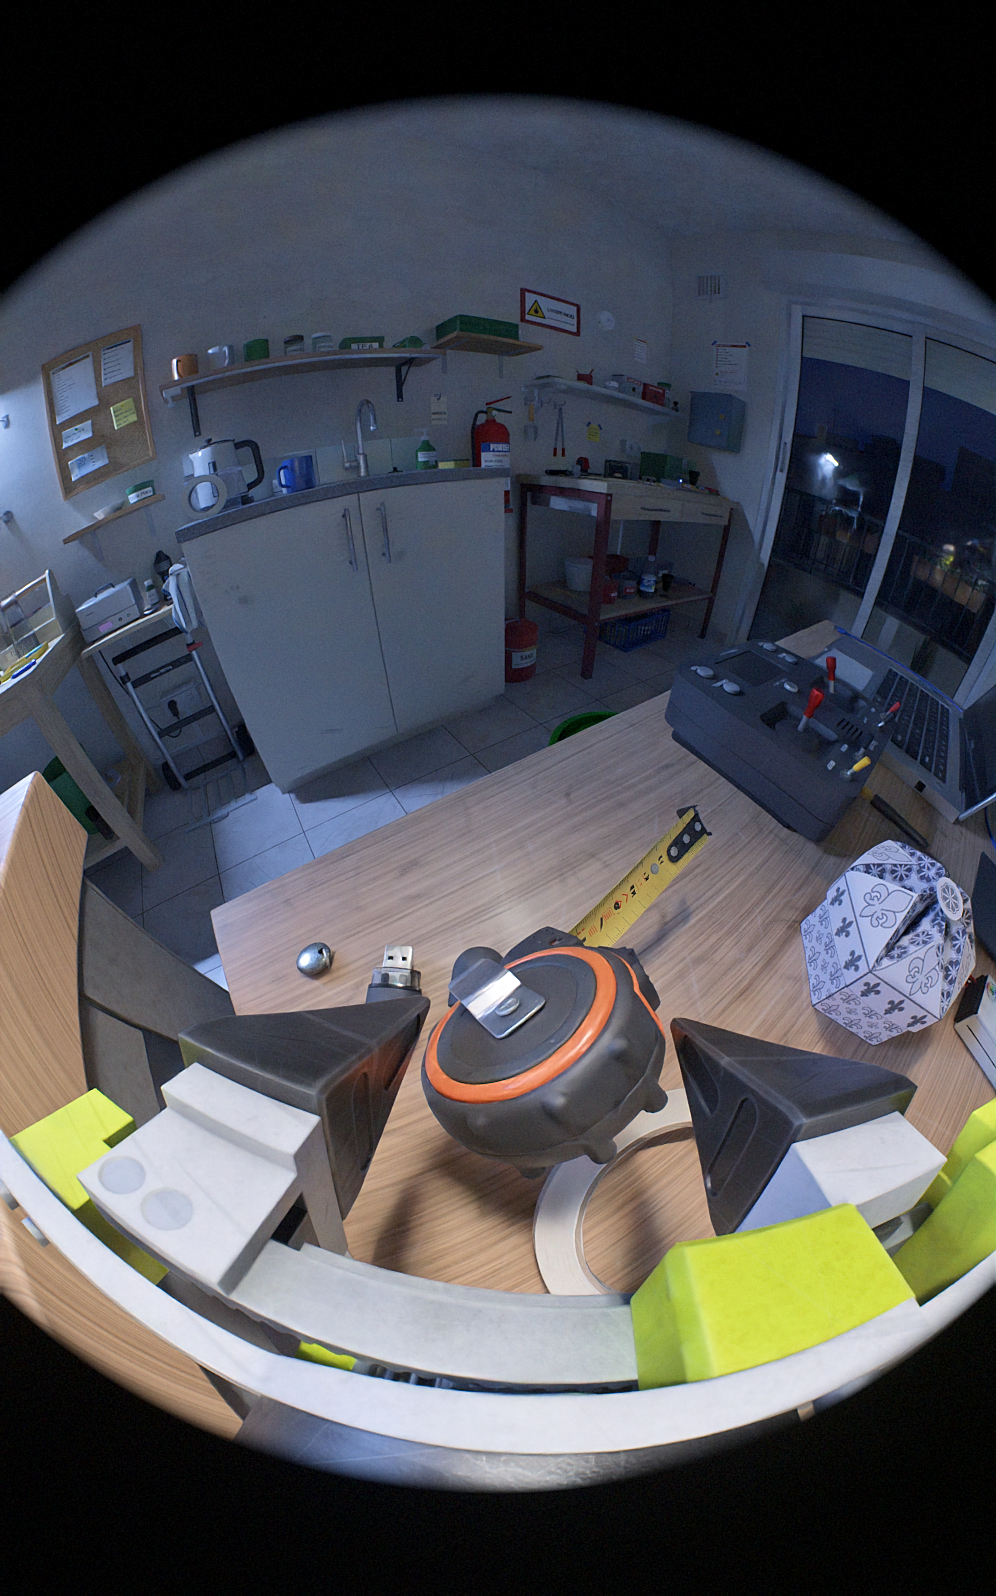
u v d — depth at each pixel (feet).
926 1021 0.298
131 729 3.865
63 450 1.532
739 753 0.751
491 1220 0.313
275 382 2.491
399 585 3.422
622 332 3.631
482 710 5.261
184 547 2.126
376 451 3.662
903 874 0.404
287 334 2.127
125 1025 0.310
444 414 3.687
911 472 2.535
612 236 2.099
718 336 3.333
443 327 2.673
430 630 3.918
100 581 2.702
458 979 0.390
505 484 4.338
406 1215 0.314
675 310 3.427
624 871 0.678
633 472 4.323
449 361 3.214
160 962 0.466
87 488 1.988
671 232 1.948
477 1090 0.243
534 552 5.890
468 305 2.681
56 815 0.327
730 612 6.553
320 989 0.533
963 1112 0.238
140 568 2.946
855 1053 0.396
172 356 1.625
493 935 0.602
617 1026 0.251
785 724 0.727
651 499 4.290
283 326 2.030
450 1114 0.243
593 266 2.558
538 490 4.693
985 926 0.456
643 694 5.554
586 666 5.680
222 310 1.525
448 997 0.533
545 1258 0.252
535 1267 0.263
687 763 0.872
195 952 2.865
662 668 6.141
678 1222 0.286
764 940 0.563
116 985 0.329
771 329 2.601
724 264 2.084
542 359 3.637
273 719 3.479
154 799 4.215
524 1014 0.301
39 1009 0.179
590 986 0.296
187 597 2.587
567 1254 0.254
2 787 2.791
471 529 3.432
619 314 3.352
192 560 2.226
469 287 2.472
